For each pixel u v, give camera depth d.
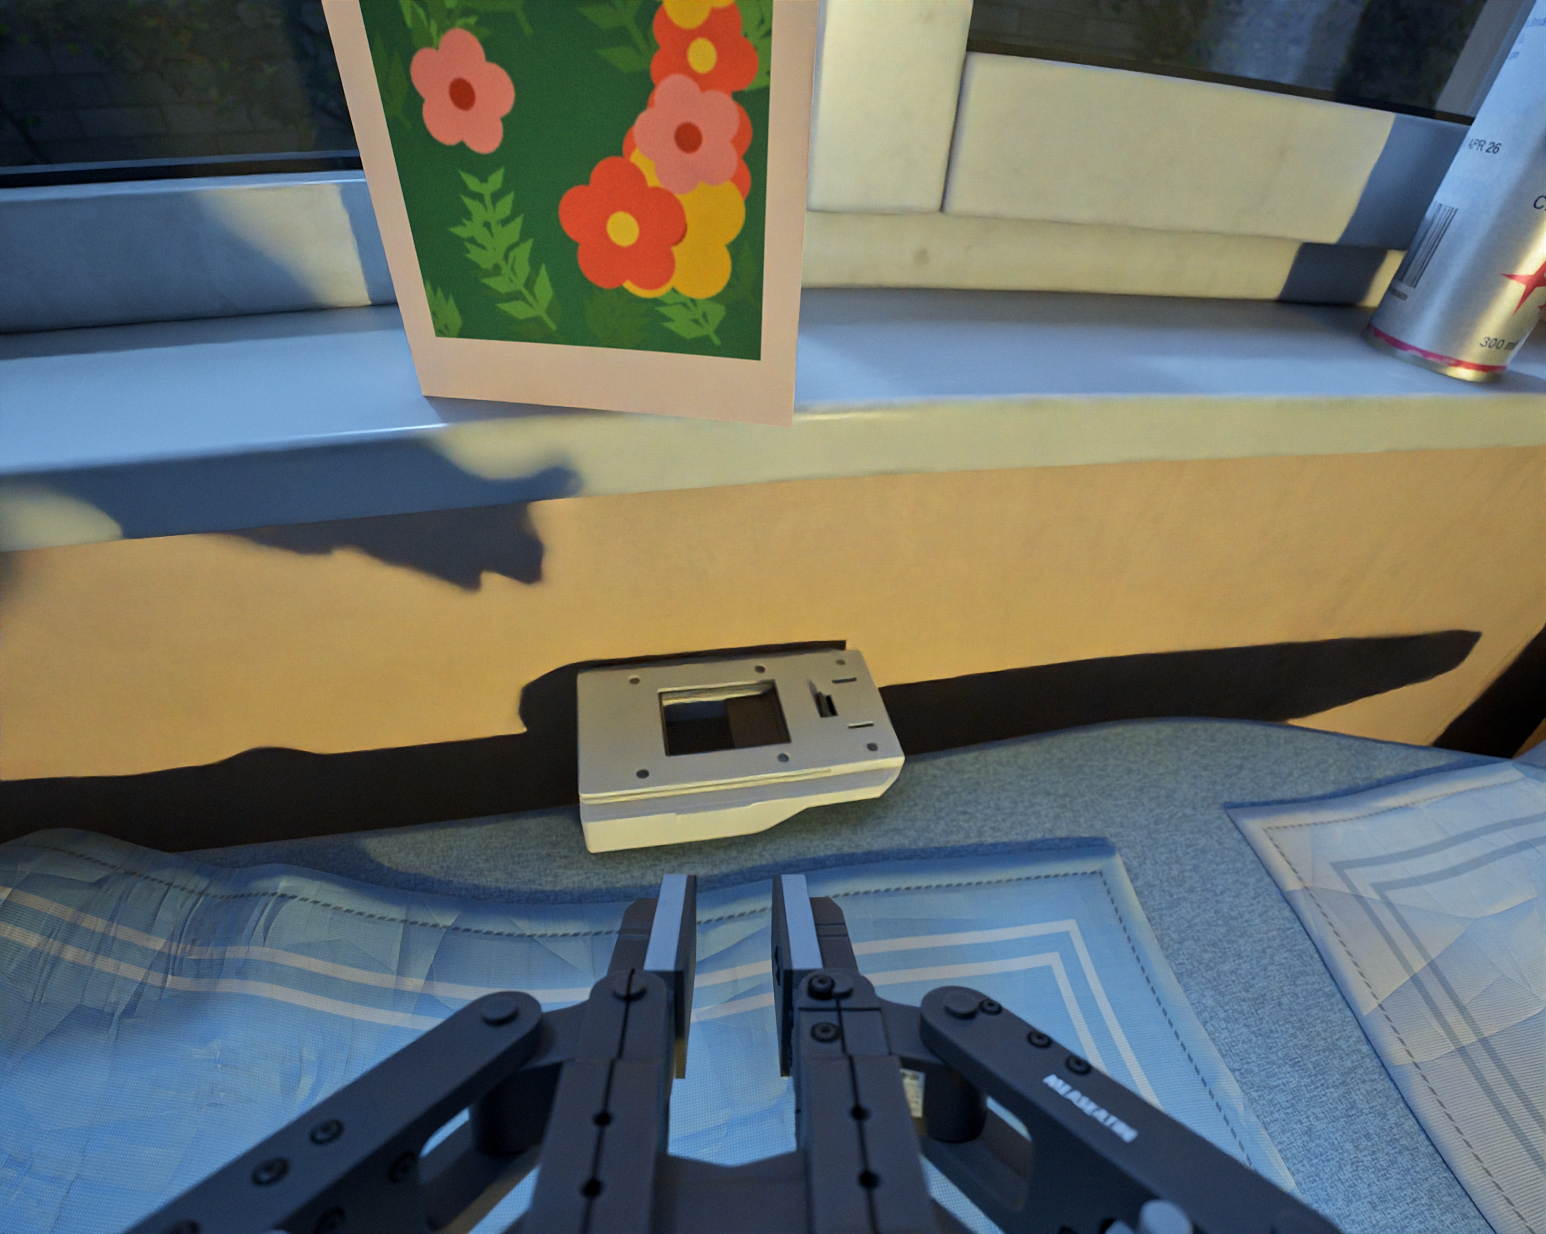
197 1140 0.186
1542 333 0.392
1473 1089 0.214
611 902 0.258
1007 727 0.424
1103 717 0.443
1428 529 0.394
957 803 0.301
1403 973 0.246
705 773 0.270
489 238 0.182
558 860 0.270
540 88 0.157
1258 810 0.302
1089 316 0.319
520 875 0.264
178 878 0.246
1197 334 0.313
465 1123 0.098
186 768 0.300
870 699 0.308
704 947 0.246
